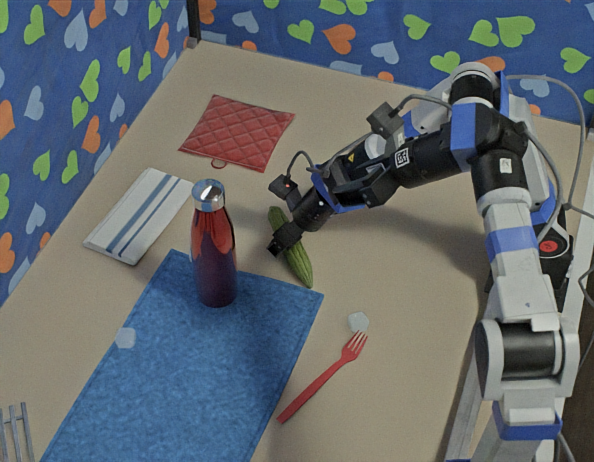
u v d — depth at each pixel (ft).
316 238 5.255
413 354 4.731
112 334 4.804
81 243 5.220
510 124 3.282
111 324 4.846
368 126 5.892
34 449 4.361
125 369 4.646
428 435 4.421
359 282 5.043
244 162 5.621
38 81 4.651
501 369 2.934
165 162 5.662
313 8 5.949
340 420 4.473
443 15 5.648
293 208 4.904
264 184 5.540
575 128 5.890
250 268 5.105
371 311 4.912
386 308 4.926
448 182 5.560
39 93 4.693
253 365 4.666
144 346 4.739
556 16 5.384
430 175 3.487
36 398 4.546
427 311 4.914
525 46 5.610
